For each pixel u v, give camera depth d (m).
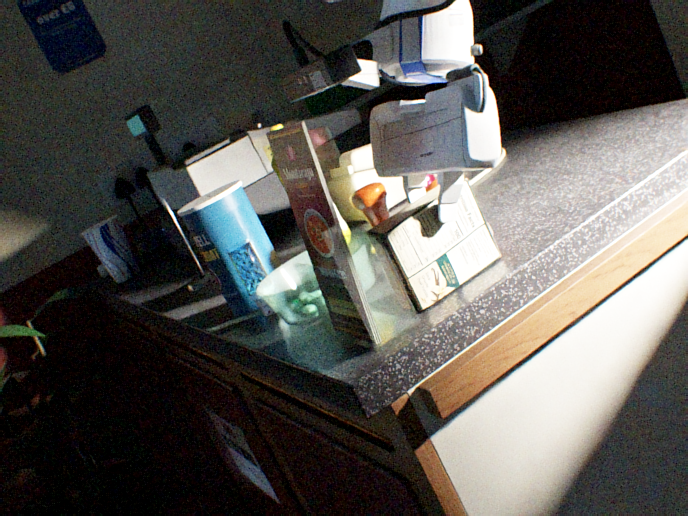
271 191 1.526
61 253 2.096
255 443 1.320
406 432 0.742
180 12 2.217
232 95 2.281
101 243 1.822
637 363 0.858
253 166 1.524
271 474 1.340
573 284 0.793
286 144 0.786
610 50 2.445
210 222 1.063
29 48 2.058
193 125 2.235
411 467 0.771
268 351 0.911
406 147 0.827
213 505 2.271
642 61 2.367
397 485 0.803
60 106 2.091
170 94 2.208
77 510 1.726
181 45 2.219
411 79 0.823
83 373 2.122
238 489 1.805
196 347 1.381
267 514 1.591
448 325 0.760
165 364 1.734
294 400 0.993
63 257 2.098
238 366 1.181
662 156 0.902
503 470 0.788
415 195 0.849
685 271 0.885
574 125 1.228
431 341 0.752
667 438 0.877
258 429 1.277
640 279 0.858
